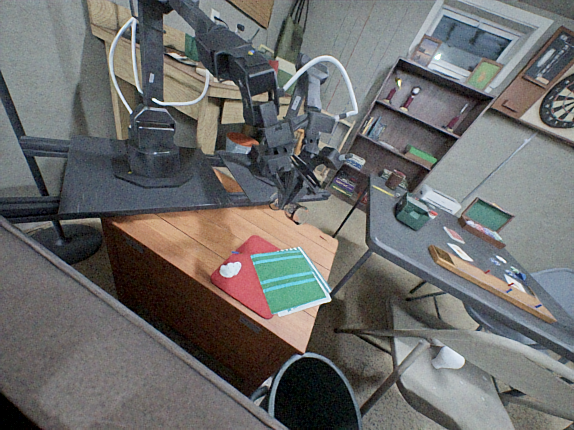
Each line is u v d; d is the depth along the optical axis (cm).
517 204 219.3
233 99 90.0
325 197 100.7
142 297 65.9
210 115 85.4
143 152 53.8
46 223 102.2
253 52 29.8
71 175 49.4
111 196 48.9
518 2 164.3
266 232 66.9
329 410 68.2
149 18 42.2
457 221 121.8
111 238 54.8
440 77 180.2
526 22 166.0
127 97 101.0
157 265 52.3
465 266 72.6
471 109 198.3
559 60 159.4
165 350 21.9
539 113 182.5
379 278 165.2
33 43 72.2
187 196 59.0
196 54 104.4
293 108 74.9
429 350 72.7
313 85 59.4
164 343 22.2
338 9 206.0
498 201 224.3
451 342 52.7
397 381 61.3
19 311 18.8
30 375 15.6
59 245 93.5
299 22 209.7
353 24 206.6
